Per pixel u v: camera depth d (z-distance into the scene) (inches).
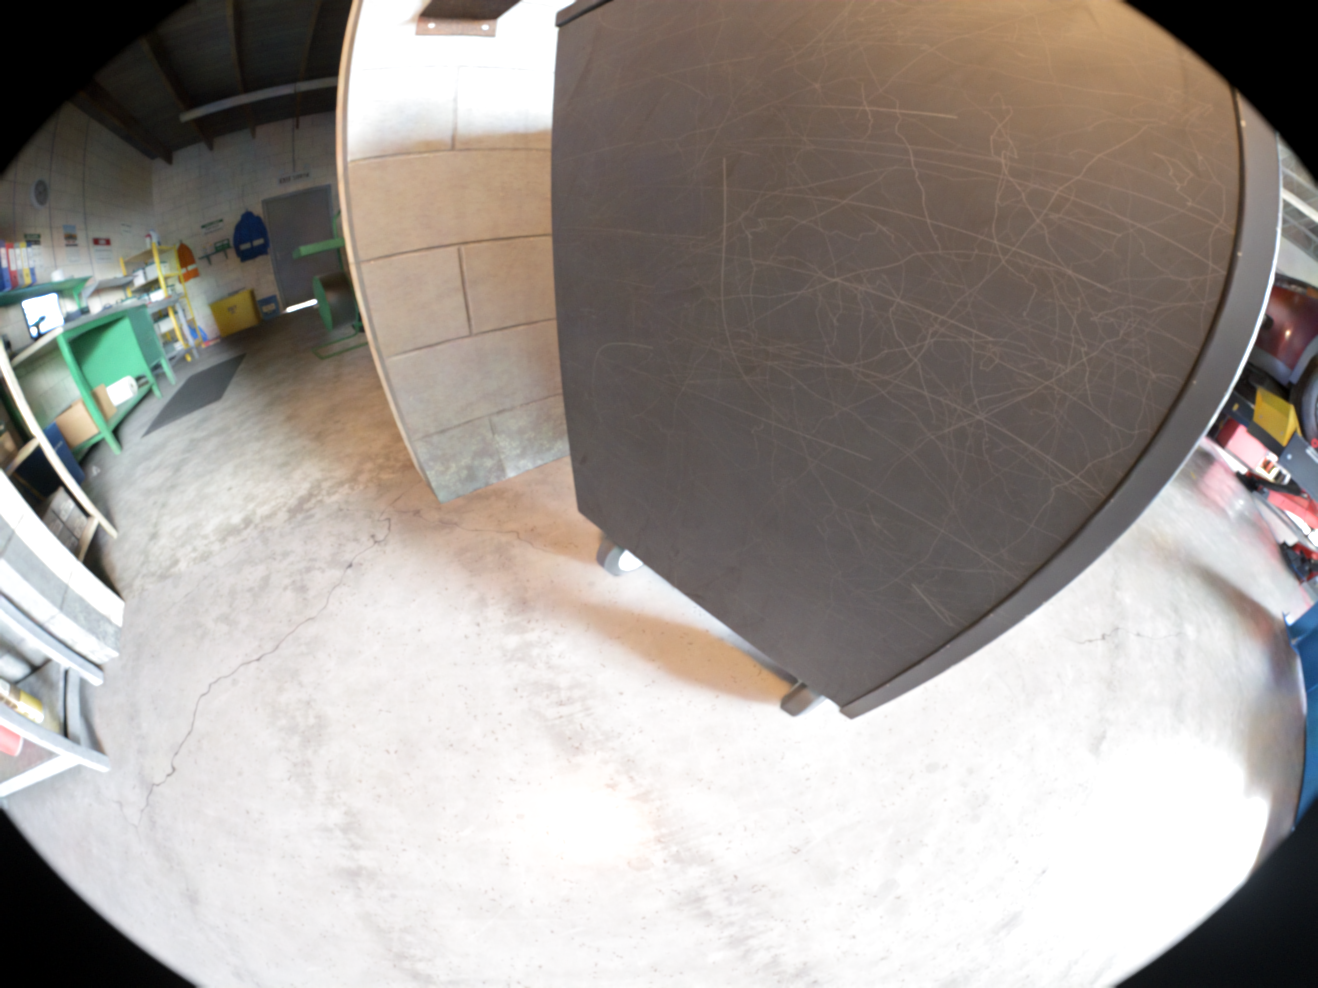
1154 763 10.16
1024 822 11.18
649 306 11.98
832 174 5.84
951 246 5.27
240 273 125.52
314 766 14.34
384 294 20.63
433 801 14.48
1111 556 29.58
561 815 14.92
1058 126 2.08
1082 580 27.24
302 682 18.84
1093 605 24.62
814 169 6.00
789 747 18.47
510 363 30.38
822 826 14.16
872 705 13.00
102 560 21.56
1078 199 2.91
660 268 10.76
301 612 23.32
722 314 10.21
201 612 20.99
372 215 16.46
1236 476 54.68
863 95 3.99
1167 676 16.18
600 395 16.71
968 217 4.66
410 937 6.45
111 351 44.76
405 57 8.50
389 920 7.11
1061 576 6.23
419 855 11.44
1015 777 14.17
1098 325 4.02
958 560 8.49
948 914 7.20
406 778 15.32
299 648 20.87
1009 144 3.05
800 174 6.29
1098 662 19.75
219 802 9.46
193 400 58.19
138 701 12.23
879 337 7.52
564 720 19.73
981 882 8.50
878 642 11.77
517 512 33.76
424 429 28.93
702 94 5.97
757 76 4.84
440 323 24.57
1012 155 3.18
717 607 18.48
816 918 9.12
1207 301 2.04
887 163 4.93
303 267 153.09
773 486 12.20
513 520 32.95
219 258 110.55
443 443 30.82
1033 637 22.98
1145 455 4.11
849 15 2.28
